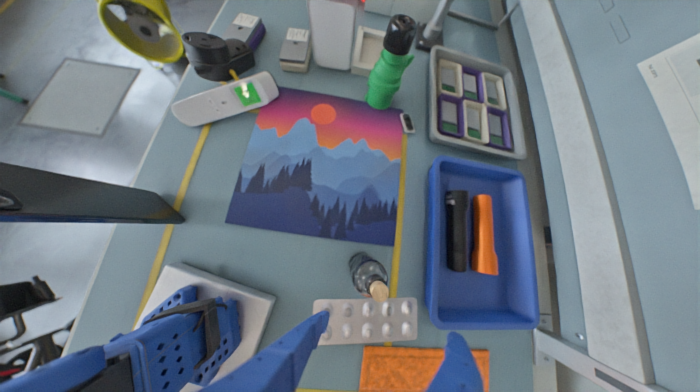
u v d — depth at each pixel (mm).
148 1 814
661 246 148
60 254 771
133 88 1019
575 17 240
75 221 108
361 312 206
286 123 248
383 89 231
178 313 113
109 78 1012
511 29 447
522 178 242
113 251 186
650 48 168
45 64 979
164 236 197
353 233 225
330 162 243
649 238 156
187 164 220
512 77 299
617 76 192
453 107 281
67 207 107
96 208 123
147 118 987
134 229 194
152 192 199
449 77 297
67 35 1045
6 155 834
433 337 210
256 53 274
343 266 217
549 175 257
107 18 791
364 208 234
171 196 208
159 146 220
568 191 218
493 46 360
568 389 244
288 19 301
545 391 212
